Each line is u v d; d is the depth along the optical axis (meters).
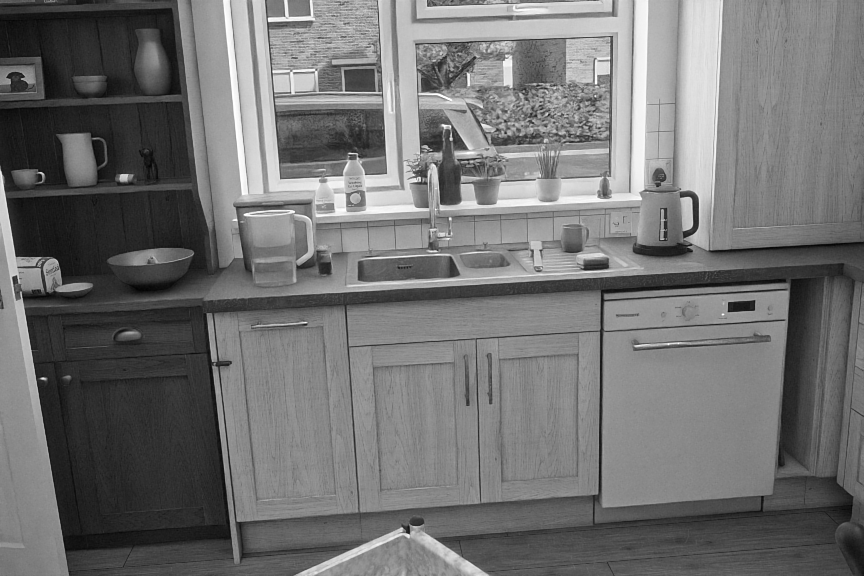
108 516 2.705
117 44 2.740
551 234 3.043
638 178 3.087
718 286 2.526
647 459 2.645
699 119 2.757
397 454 2.594
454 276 2.740
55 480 2.660
